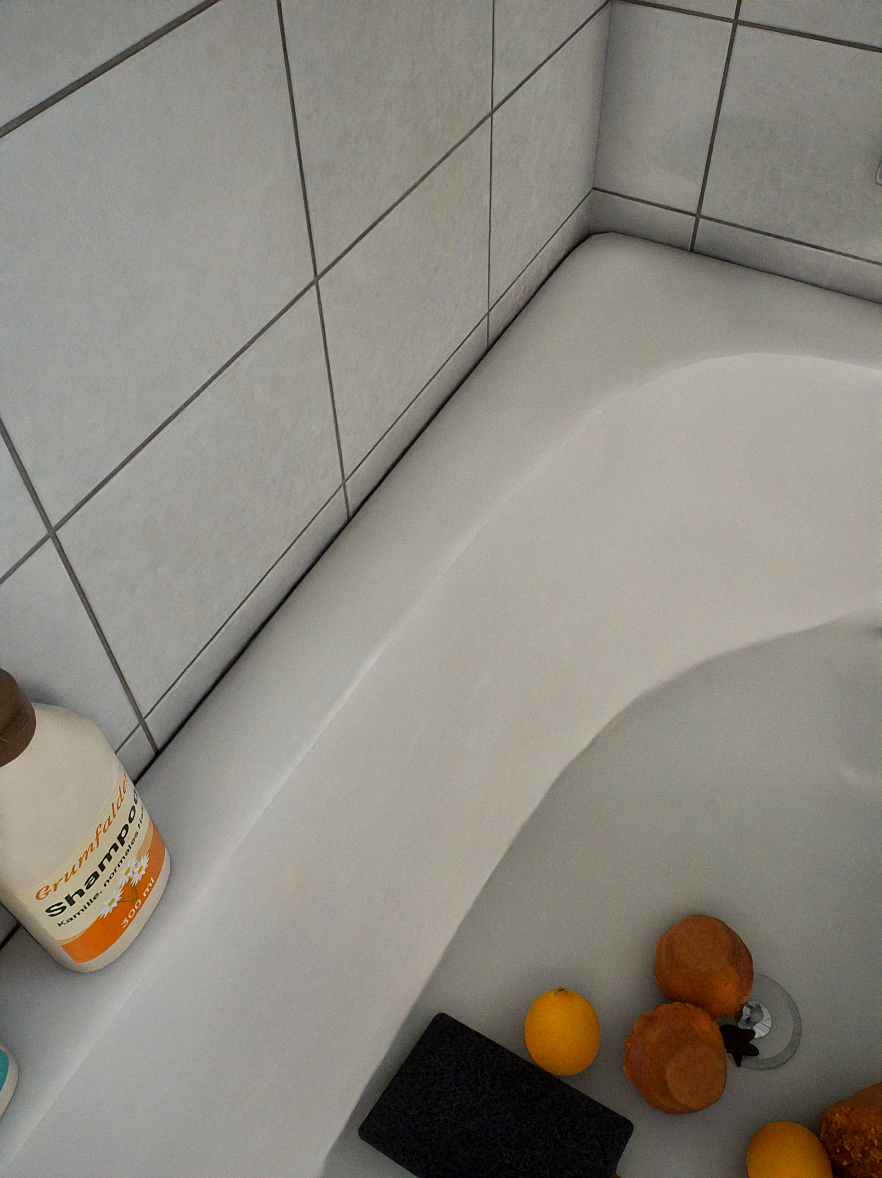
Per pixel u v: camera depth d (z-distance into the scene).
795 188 0.777
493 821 0.899
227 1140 0.648
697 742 0.998
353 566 0.643
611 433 0.757
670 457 0.819
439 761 0.759
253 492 0.554
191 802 0.543
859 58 0.693
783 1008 0.877
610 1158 0.763
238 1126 0.656
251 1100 0.661
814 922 0.919
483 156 0.652
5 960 0.492
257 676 0.593
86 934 0.455
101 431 0.428
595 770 0.989
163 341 0.441
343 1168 0.794
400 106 0.541
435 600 0.645
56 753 0.393
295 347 0.537
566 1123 0.784
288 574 0.627
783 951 0.906
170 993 0.516
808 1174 0.745
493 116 0.644
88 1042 0.472
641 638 0.950
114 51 0.360
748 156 0.777
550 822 0.964
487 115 0.639
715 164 0.795
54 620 0.446
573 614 0.866
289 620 0.618
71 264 0.379
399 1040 0.840
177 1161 0.594
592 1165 0.759
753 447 0.825
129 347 0.424
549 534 0.760
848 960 0.899
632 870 0.954
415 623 0.632
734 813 0.979
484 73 0.611
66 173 0.361
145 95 0.380
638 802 0.989
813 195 0.774
